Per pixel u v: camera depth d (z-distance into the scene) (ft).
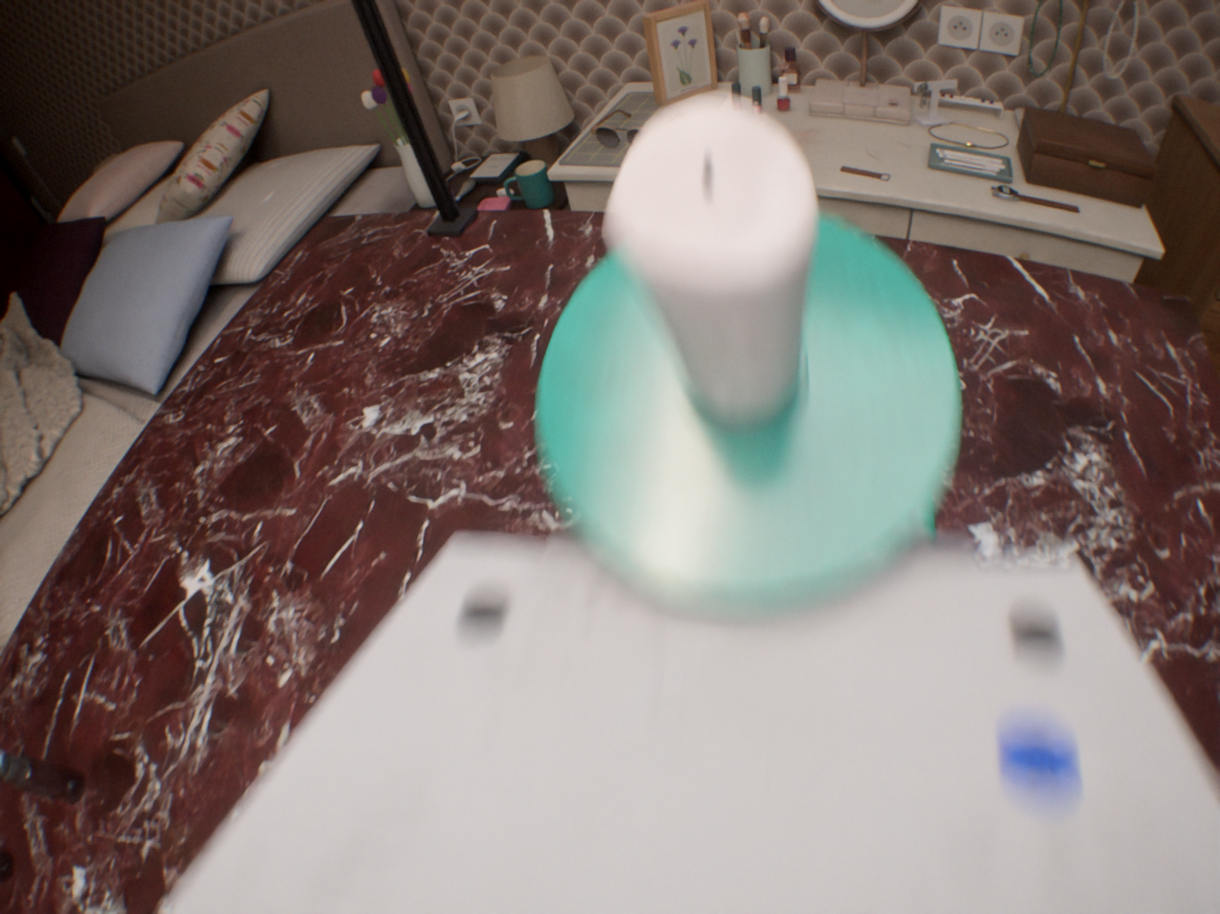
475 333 2.231
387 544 1.748
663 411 0.226
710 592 0.206
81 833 1.311
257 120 5.131
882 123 3.323
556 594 0.248
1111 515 1.360
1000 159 2.906
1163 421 1.476
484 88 4.772
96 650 1.707
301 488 1.948
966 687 0.174
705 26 3.539
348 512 1.847
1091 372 1.632
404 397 2.103
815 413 0.211
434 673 0.209
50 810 1.362
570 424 0.234
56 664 1.700
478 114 5.024
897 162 3.026
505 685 0.201
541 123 4.267
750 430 0.203
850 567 0.195
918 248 2.094
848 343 0.214
